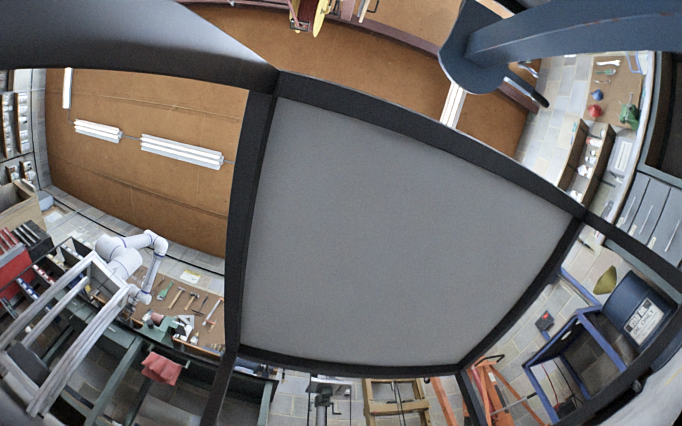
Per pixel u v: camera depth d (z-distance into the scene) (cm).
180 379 122.4
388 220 51.4
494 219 51.9
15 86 108.9
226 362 61.8
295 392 153.2
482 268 58.3
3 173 122.0
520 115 214.6
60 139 212.5
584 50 18.7
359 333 67.7
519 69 193.3
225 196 253.3
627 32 8.4
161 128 220.5
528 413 96.5
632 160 58.9
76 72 177.0
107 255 101.6
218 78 17.2
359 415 141.8
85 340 52.5
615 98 90.5
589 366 70.4
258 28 185.9
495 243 54.9
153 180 244.5
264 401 102.4
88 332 56.4
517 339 155.5
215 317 199.1
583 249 118.9
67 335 91.0
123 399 84.1
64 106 188.0
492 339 70.1
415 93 211.9
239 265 50.6
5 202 113.5
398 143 44.9
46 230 163.7
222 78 17.9
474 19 46.1
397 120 38.7
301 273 57.2
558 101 164.1
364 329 66.8
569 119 150.0
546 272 57.8
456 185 48.3
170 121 218.1
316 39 192.3
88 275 86.3
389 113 38.2
